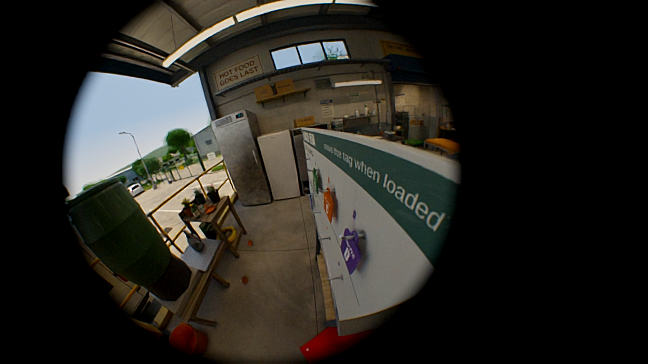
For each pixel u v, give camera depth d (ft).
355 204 0.558
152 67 5.035
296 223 5.723
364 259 0.422
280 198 7.977
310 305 2.147
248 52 6.606
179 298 1.751
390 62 3.995
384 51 4.200
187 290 2.014
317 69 6.417
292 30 4.943
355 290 0.443
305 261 3.673
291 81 6.363
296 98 7.385
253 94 7.734
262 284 3.219
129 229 1.375
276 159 6.931
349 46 5.017
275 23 4.834
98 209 0.928
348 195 0.645
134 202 1.802
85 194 0.767
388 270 0.233
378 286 0.257
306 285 2.802
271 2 1.867
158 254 1.806
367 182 0.424
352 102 6.635
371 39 4.143
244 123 6.108
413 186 0.181
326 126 5.670
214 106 8.145
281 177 7.337
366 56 4.980
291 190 7.589
